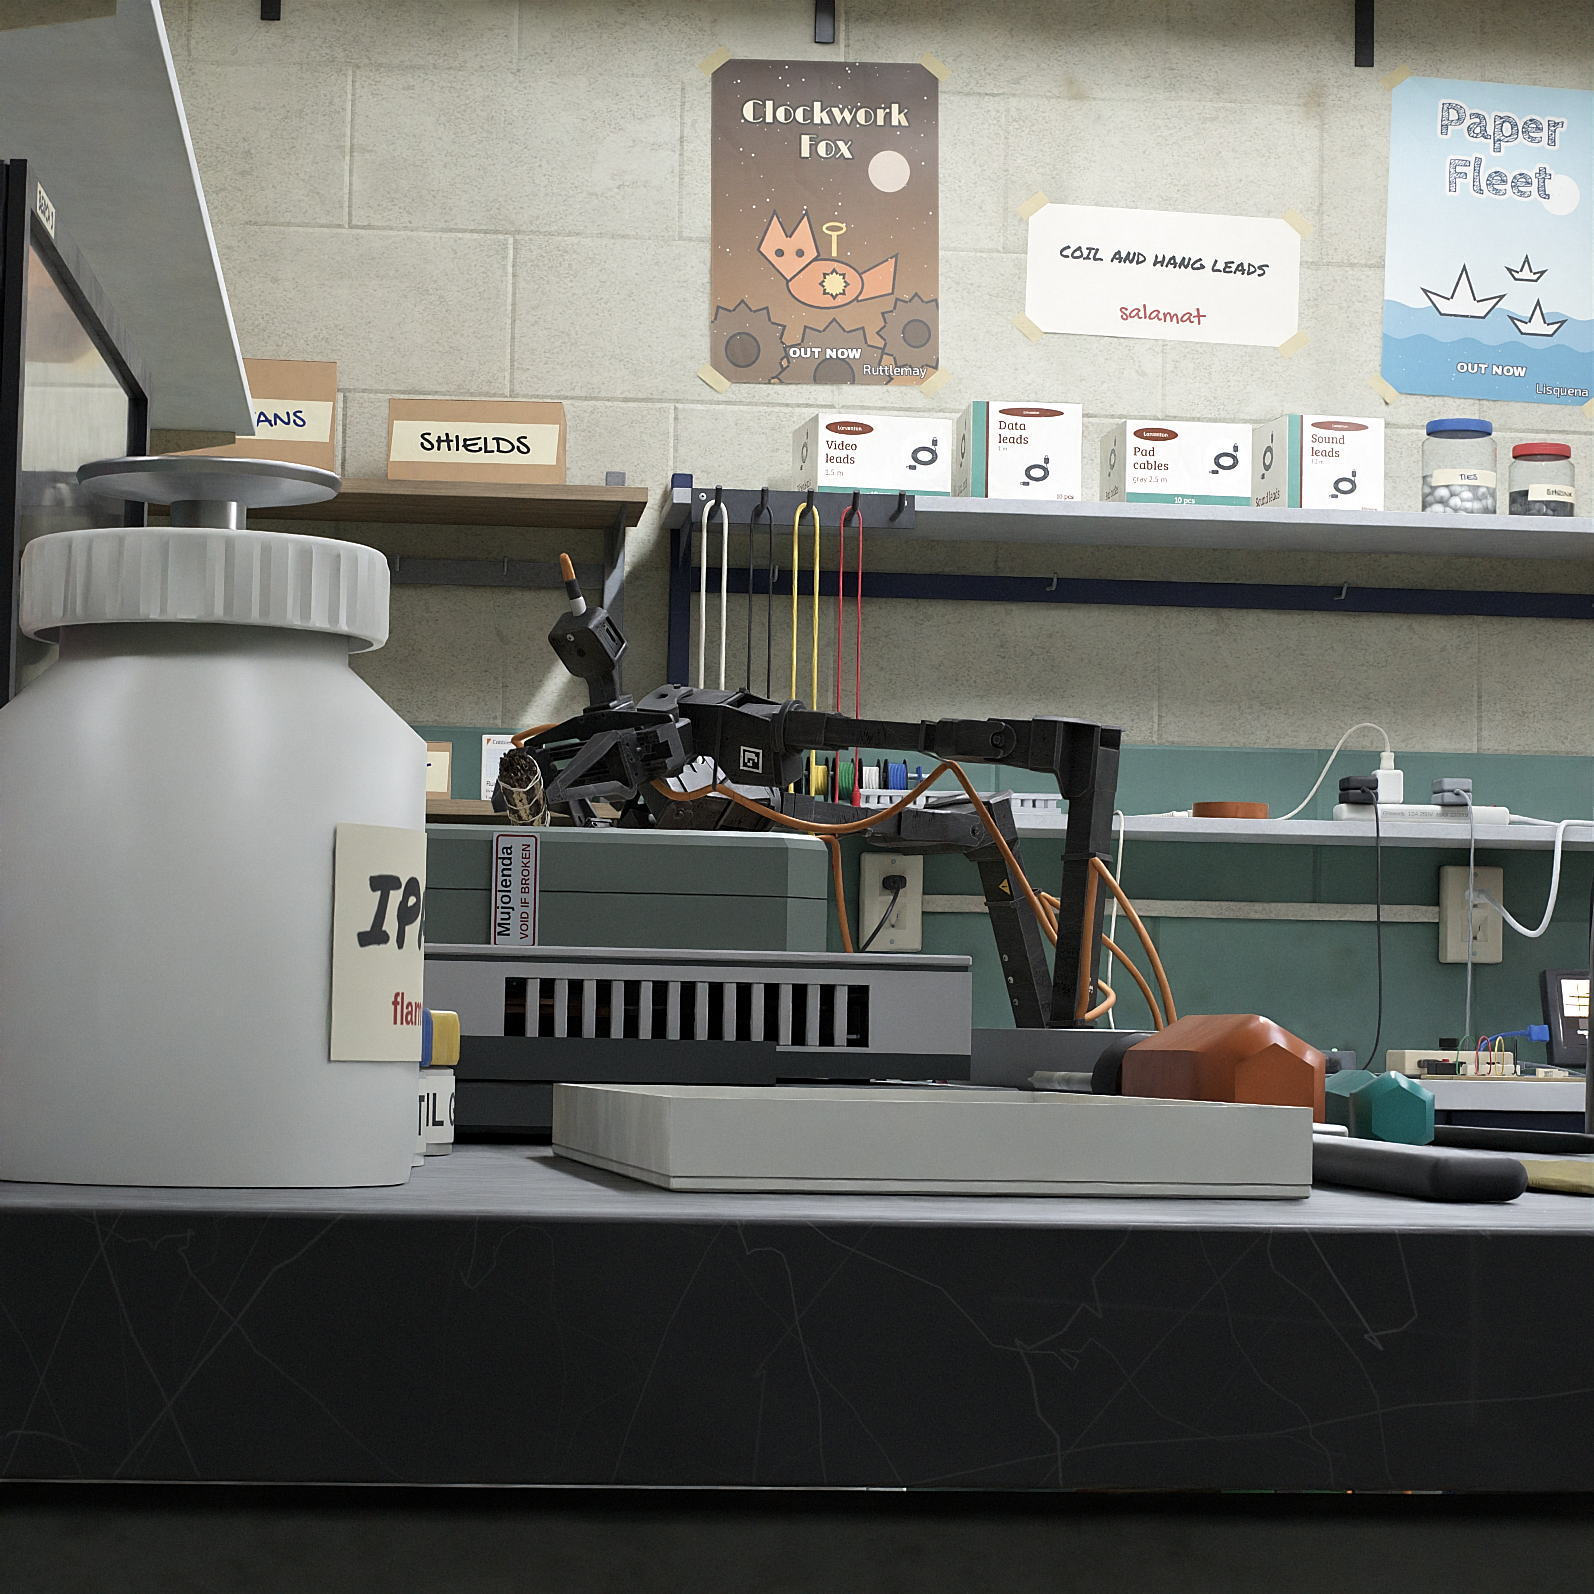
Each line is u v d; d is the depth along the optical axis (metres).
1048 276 4.949
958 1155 0.523
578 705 4.860
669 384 4.896
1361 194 4.996
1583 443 5.004
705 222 4.913
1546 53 5.032
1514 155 5.016
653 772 3.077
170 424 4.096
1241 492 4.710
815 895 1.054
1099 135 4.968
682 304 4.904
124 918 0.502
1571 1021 4.769
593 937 1.038
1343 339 4.982
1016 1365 0.457
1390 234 4.995
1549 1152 0.823
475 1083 0.747
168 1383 0.448
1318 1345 0.461
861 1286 0.456
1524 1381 0.463
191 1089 0.500
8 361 1.393
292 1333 0.449
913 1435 0.456
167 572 0.509
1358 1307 0.461
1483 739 4.966
